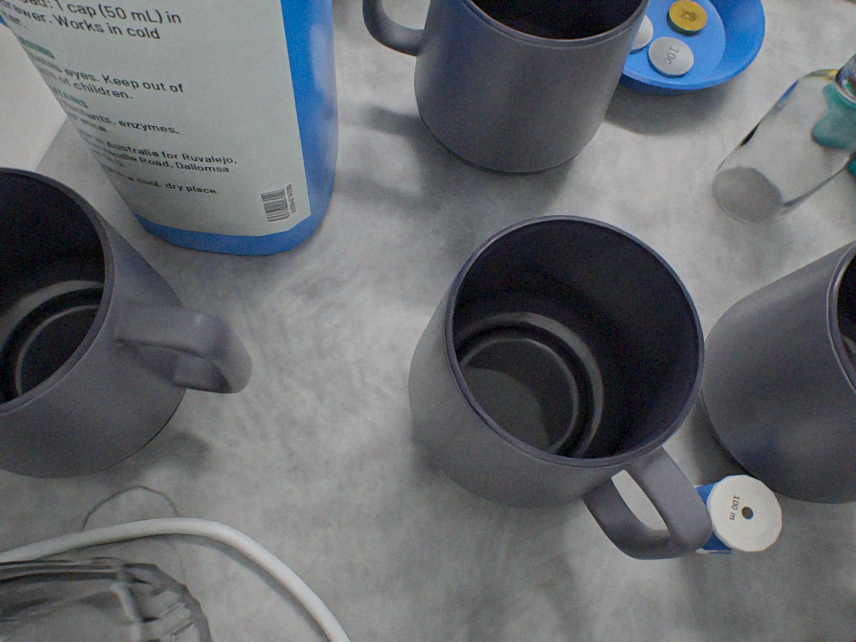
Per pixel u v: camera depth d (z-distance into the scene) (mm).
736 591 271
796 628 268
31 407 184
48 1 165
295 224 282
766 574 274
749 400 247
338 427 281
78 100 205
